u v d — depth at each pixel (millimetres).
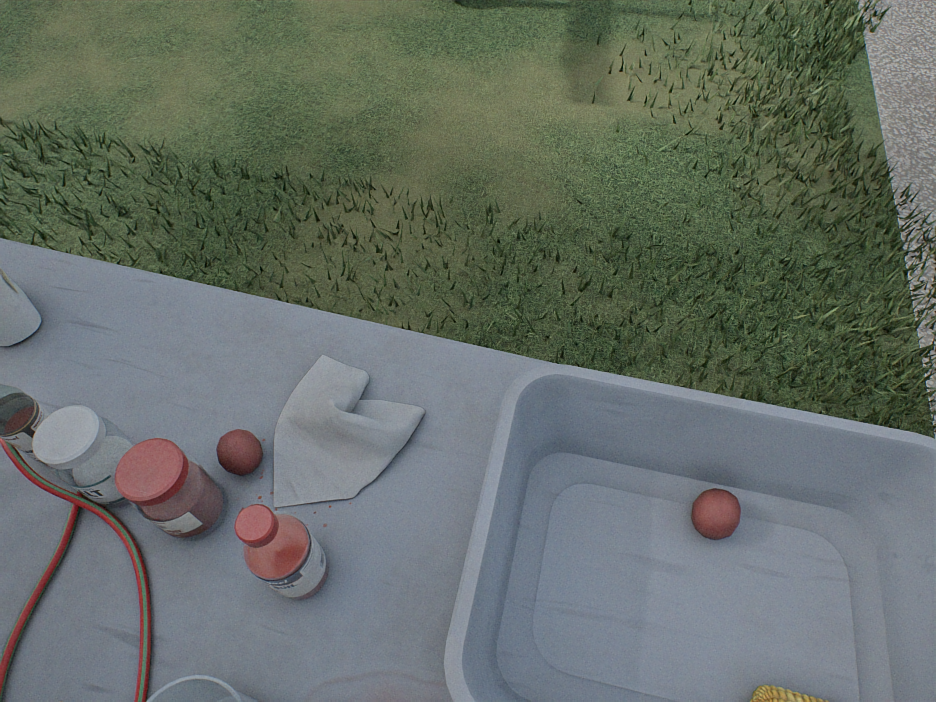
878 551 631
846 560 632
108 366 770
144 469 564
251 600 615
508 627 596
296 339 793
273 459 700
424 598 617
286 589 566
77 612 608
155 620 604
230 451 659
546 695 563
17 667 579
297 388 748
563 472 687
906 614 576
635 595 613
